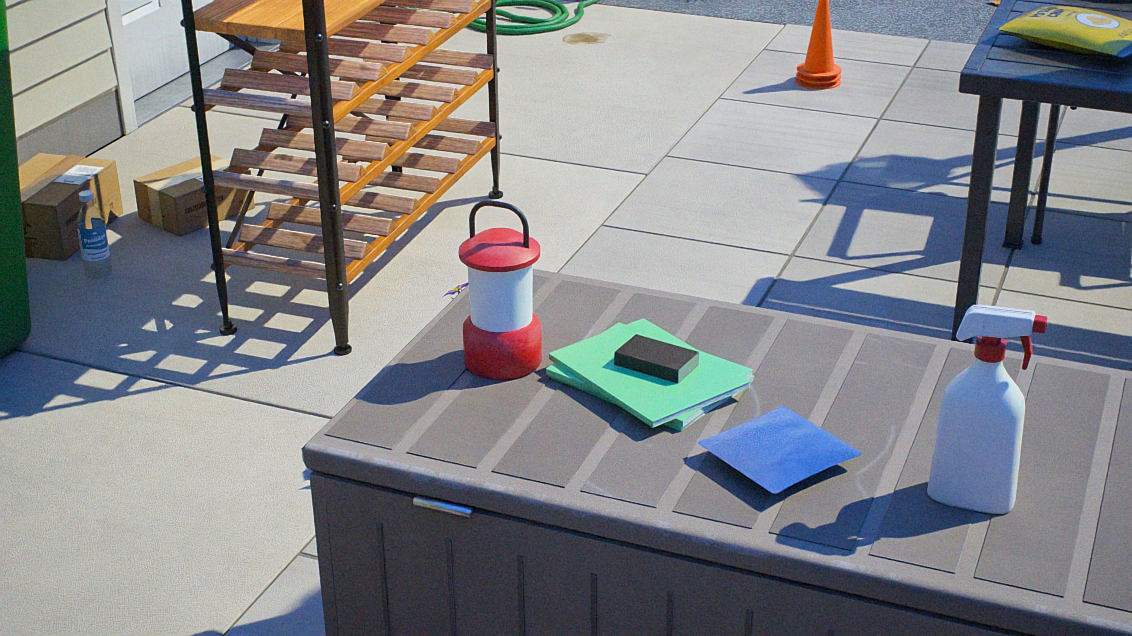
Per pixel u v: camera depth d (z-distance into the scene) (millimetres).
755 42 5374
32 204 3862
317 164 3288
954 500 1925
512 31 5454
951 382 1890
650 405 2097
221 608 2712
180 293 3759
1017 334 1820
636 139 4602
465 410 2139
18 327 3474
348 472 2056
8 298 3419
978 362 1855
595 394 2168
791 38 5396
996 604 1778
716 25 5542
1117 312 3627
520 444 2063
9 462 3119
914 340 2305
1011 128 4645
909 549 1855
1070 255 3892
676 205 4176
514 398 2166
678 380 2145
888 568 1827
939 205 4163
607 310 2395
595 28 5523
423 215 4142
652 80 5046
